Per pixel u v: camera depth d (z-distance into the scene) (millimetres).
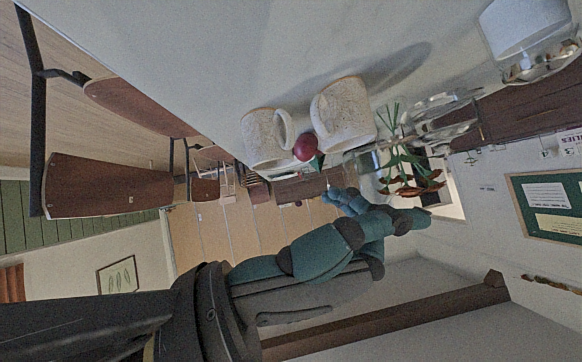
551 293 1436
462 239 2089
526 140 1374
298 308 63
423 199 5247
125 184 521
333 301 65
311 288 64
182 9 87
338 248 66
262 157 198
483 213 1805
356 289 67
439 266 2508
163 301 53
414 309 1701
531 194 1418
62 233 1585
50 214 342
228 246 2867
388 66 178
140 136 1340
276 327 2057
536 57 109
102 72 726
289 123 179
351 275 67
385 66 176
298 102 211
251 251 2869
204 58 119
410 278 2390
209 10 91
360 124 173
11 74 651
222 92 160
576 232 1236
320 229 76
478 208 1842
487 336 1453
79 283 1631
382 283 2417
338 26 118
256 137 201
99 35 91
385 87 223
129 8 82
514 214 1561
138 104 476
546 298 1472
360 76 184
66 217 369
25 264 1333
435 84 248
